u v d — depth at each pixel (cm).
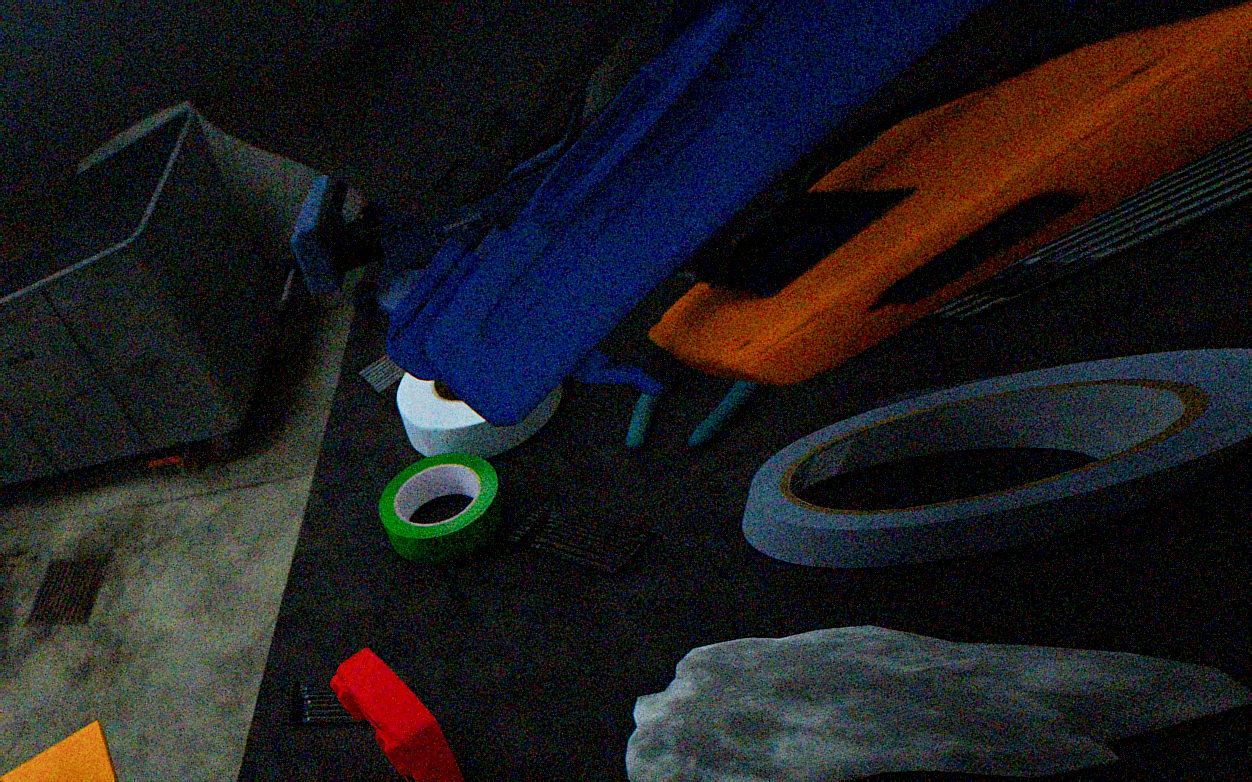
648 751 53.9
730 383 67.2
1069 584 52.0
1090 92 28.7
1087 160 27.9
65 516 271.4
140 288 180.4
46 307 193.9
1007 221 28.5
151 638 213.3
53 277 185.2
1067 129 28.1
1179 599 50.6
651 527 64.1
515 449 75.8
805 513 54.8
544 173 80.0
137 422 223.2
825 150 75.2
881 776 49.8
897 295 29.3
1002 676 48.6
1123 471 50.4
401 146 31.5
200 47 27.3
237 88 30.5
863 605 54.5
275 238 226.1
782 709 50.9
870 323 29.7
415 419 78.4
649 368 36.4
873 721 49.2
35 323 200.9
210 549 218.0
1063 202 28.2
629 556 63.3
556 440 73.6
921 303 29.4
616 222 33.3
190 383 202.8
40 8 28.2
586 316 35.0
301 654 78.0
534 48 29.0
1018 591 52.5
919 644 50.8
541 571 67.7
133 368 204.2
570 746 59.0
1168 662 48.3
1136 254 60.7
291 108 30.9
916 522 52.1
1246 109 27.7
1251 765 47.0
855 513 53.6
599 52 30.3
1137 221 61.3
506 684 64.3
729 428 65.1
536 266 34.6
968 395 55.1
